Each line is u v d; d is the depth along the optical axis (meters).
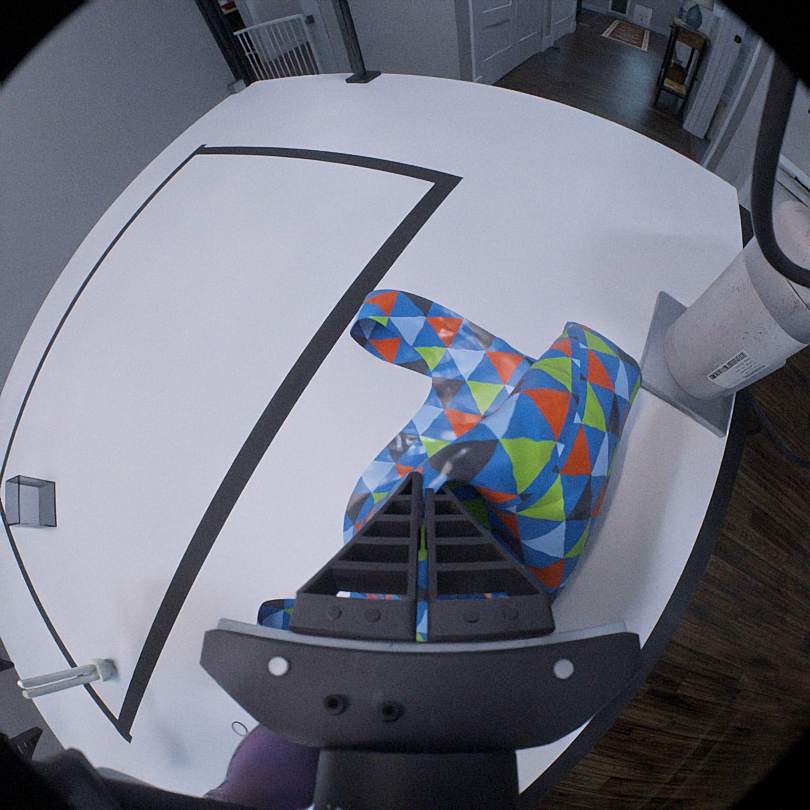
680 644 0.752
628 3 2.099
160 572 0.311
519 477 0.156
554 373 0.184
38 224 0.427
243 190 0.464
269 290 0.386
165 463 0.346
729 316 0.181
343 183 0.425
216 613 0.291
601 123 0.413
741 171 0.729
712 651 0.706
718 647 0.704
